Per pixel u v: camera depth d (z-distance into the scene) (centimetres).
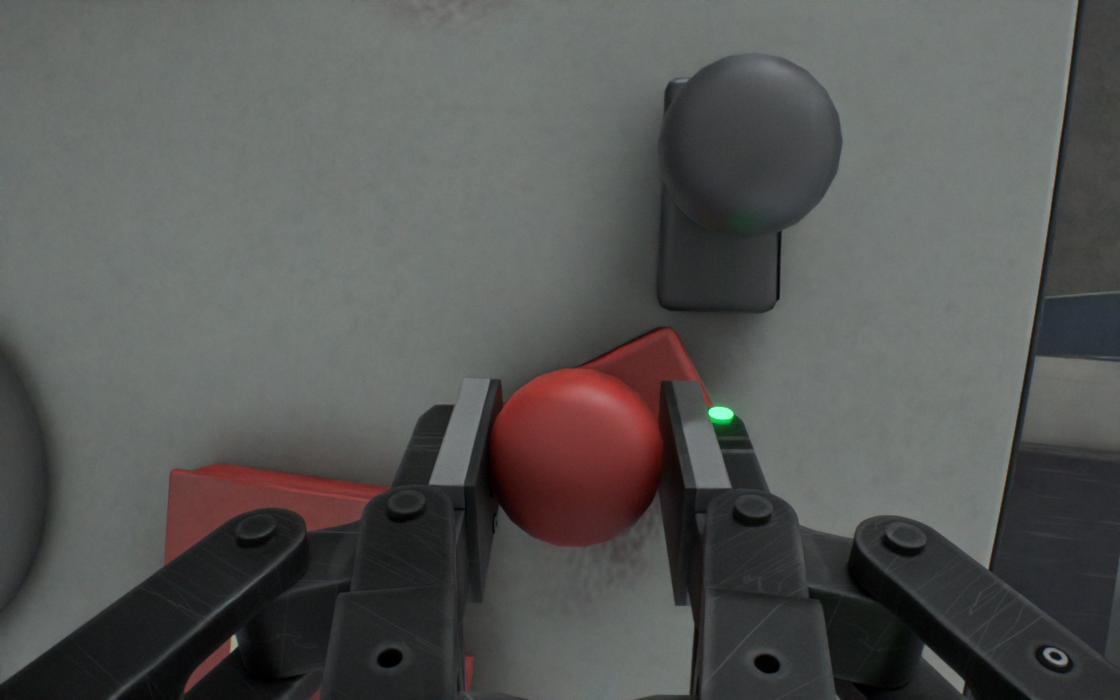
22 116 19.3
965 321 17.0
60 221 19.2
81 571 19.3
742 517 9.5
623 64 17.7
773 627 7.2
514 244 18.0
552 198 17.9
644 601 17.8
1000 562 74.2
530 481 11.4
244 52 18.6
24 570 18.9
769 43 17.4
